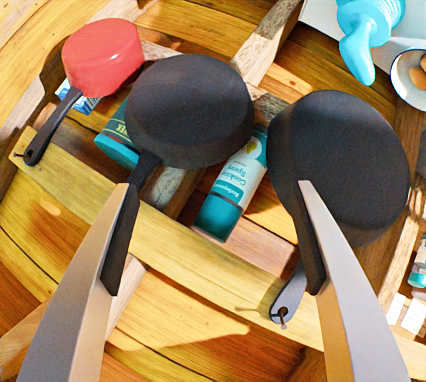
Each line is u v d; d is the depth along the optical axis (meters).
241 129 0.363
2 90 0.356
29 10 0.300
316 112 0.359
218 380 0.450
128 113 0.362
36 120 0.526
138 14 0.638
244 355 0.465
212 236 0.418
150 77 0.367
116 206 0.069
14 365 0.146
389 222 0.315
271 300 0.331
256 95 0.422
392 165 0.345
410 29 0.309
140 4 0.613
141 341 0.467
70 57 0.338
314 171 0.327
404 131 0.505
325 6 0.392
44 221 0.514
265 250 0.514
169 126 0.342
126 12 0.588
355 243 0.336
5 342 0.149
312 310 0.328
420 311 0.476
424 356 0.299
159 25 0.641
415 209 0.385
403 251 0.368
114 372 0.283
